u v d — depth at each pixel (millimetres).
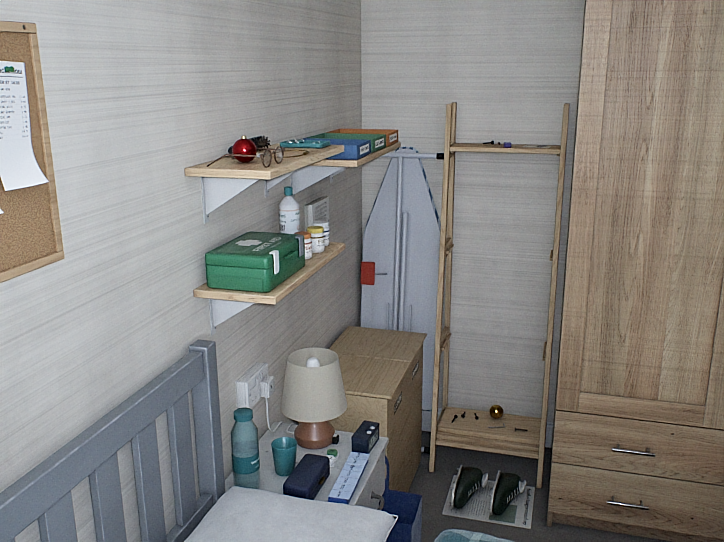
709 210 2216
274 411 2353
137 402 1476
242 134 1980
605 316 2392
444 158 2832
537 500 2828
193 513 1758
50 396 1303
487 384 3234
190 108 1703
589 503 2577
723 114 2136
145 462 1531
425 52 2927
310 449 2143
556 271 2772
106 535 1413
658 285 2318
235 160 1817
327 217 2635
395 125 3041
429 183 3066
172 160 1643
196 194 1760
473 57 2880
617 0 2135
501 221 3022
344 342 2836
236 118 1938
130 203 1498
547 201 2948
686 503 2476
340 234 2903
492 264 3082
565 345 2448
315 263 2001
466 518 2719
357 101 2997
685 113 2164
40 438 1285
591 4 2150
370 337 2886
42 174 1200
